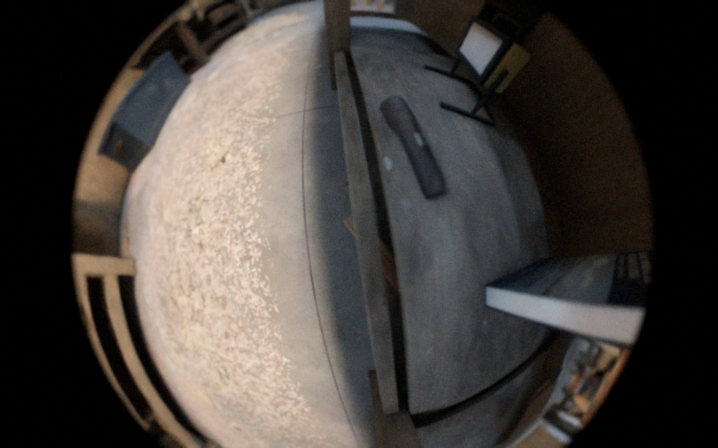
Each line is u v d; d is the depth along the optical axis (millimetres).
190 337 312
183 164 400
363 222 237
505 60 94
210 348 327
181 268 357
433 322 208
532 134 291
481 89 284
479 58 138
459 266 219
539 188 252
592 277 58
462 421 177
